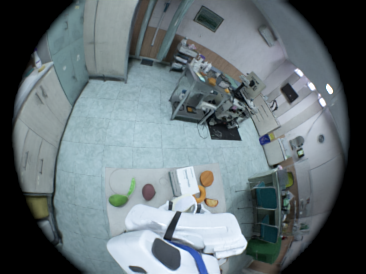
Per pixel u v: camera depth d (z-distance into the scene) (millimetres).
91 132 953
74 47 416
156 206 371
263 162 2496
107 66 1112
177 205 183
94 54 816
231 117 1776
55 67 284
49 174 338
